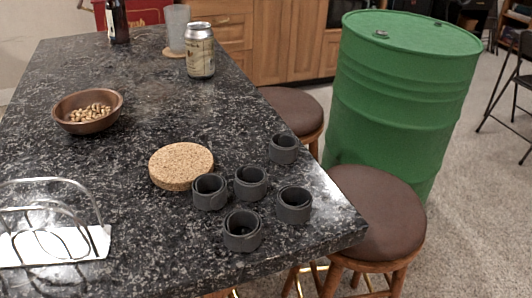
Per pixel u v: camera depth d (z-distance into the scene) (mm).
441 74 1180
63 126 565
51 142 582
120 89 755
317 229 452
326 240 440
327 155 1676
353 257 766
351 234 454
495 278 1392
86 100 654
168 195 492
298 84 2853
